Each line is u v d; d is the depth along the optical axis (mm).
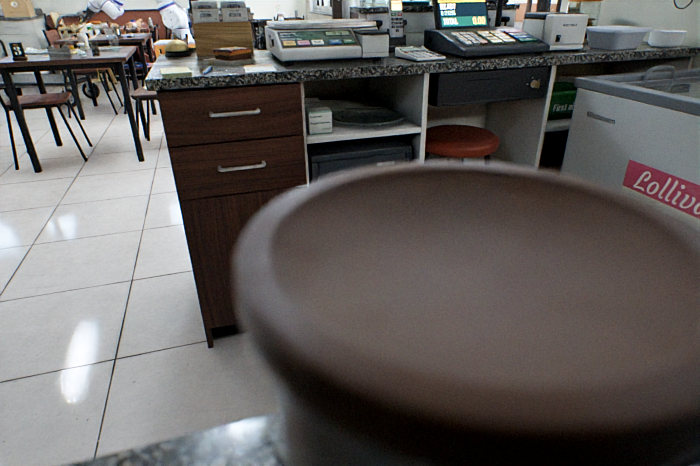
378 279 102
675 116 1198
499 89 1516
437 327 87
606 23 2068
